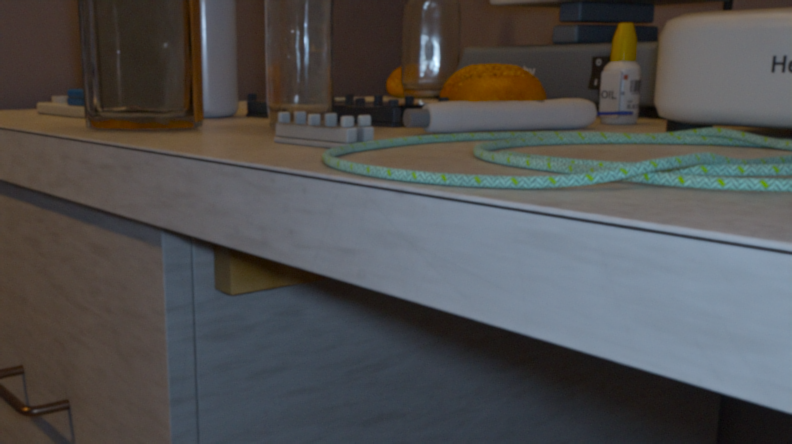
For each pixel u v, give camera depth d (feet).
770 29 1.337
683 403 2.712
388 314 1.983
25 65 2.941
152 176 1.495
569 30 2.247
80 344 2.058
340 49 3.615
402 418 2.068
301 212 1.164
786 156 1.114
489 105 1.700
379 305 1.963
